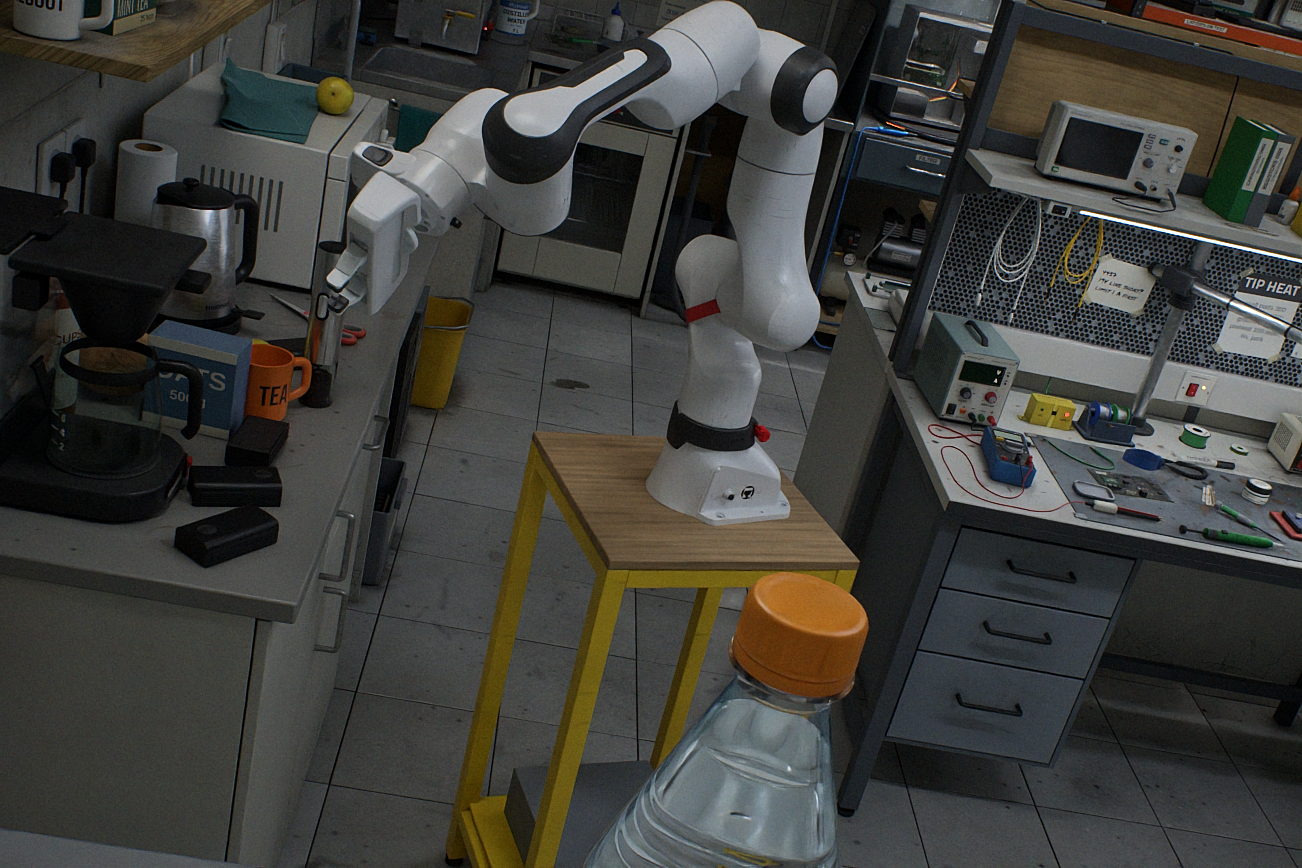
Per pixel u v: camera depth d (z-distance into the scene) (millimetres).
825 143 5433
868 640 3131
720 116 5698
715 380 2022
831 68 1760
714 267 1998
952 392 2919
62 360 1660
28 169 2016
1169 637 3599
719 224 5661
